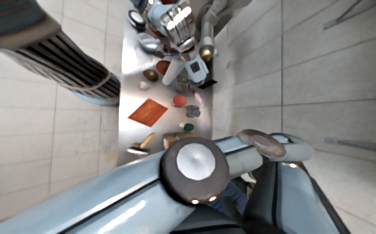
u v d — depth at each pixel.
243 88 0.440
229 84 0.516
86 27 0.884
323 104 0.239
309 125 0.258
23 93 0.695
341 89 0.218
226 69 0.543
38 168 0.730
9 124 0.664
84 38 0.876
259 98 0.376
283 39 0.316
